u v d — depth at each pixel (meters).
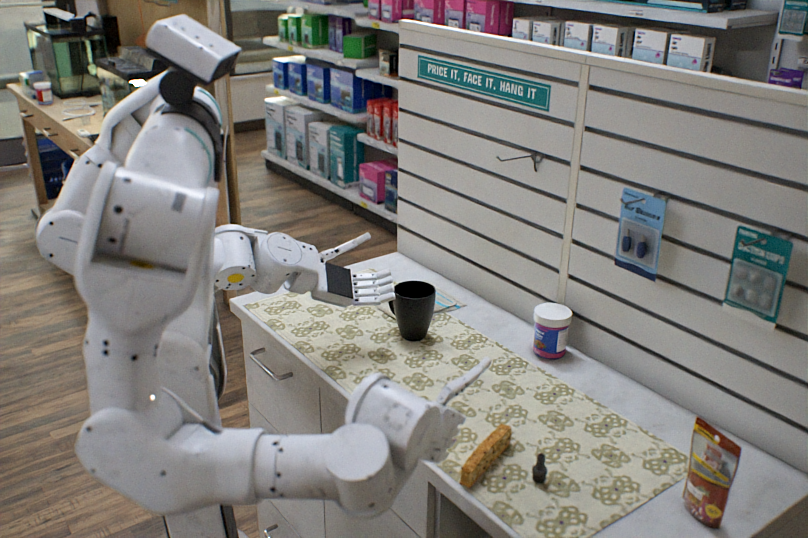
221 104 3.369
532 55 1.538
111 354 0.919
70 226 1.254
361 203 4.738
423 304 1.599
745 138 1.223
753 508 1.204
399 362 1.580
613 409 1.440
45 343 3.427
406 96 1.898
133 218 0.899
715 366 1.370
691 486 1.177
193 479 0.921
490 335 1.686
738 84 1.209
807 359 1.229
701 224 1.324
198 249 0.917
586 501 1.212
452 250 1.900
